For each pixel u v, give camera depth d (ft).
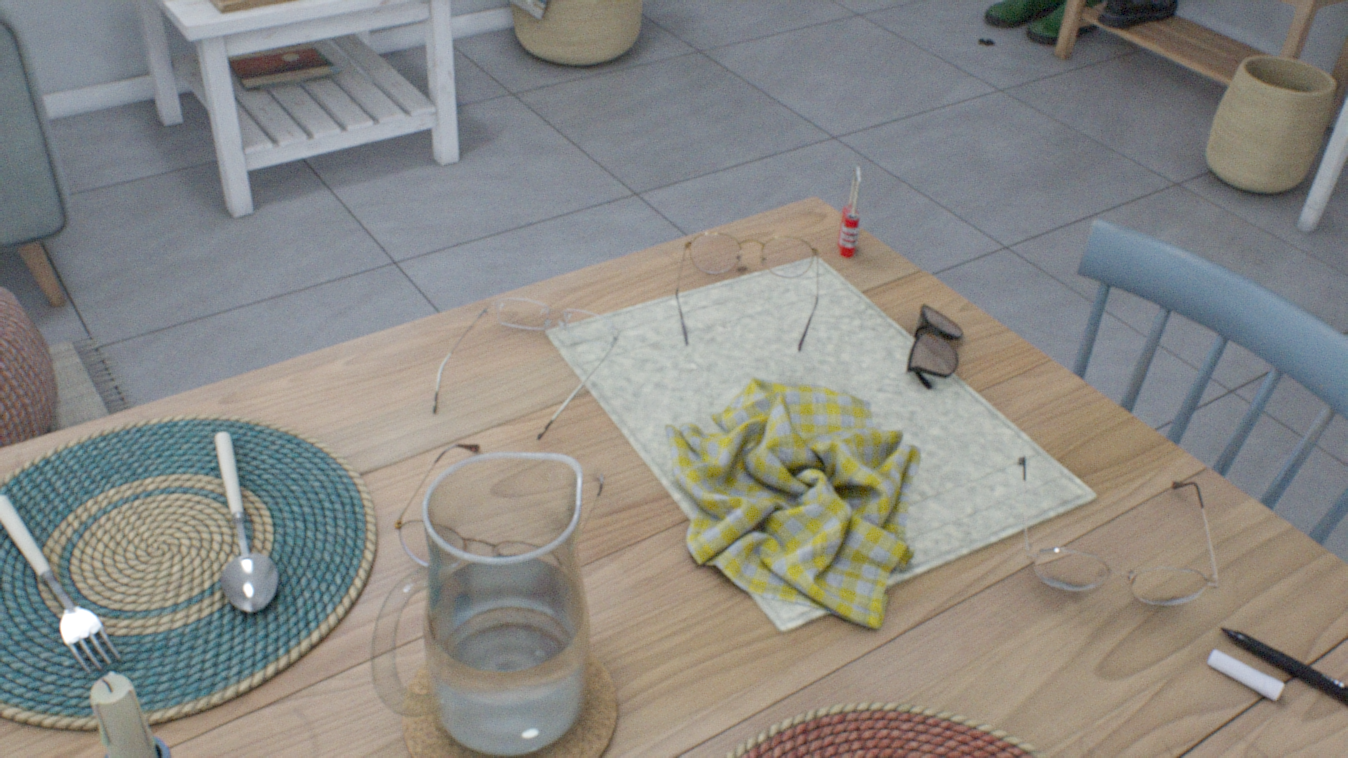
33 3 9.549
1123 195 10.015
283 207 9.169
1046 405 3.788
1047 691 2.930
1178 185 10.211
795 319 4.051
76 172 9.403
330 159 9.772
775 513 3.229
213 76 8.368
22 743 2.669
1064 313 8.630
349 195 9.356
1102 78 11.808
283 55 9.944
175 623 2.922
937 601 3.134
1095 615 3.126
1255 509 3.470
